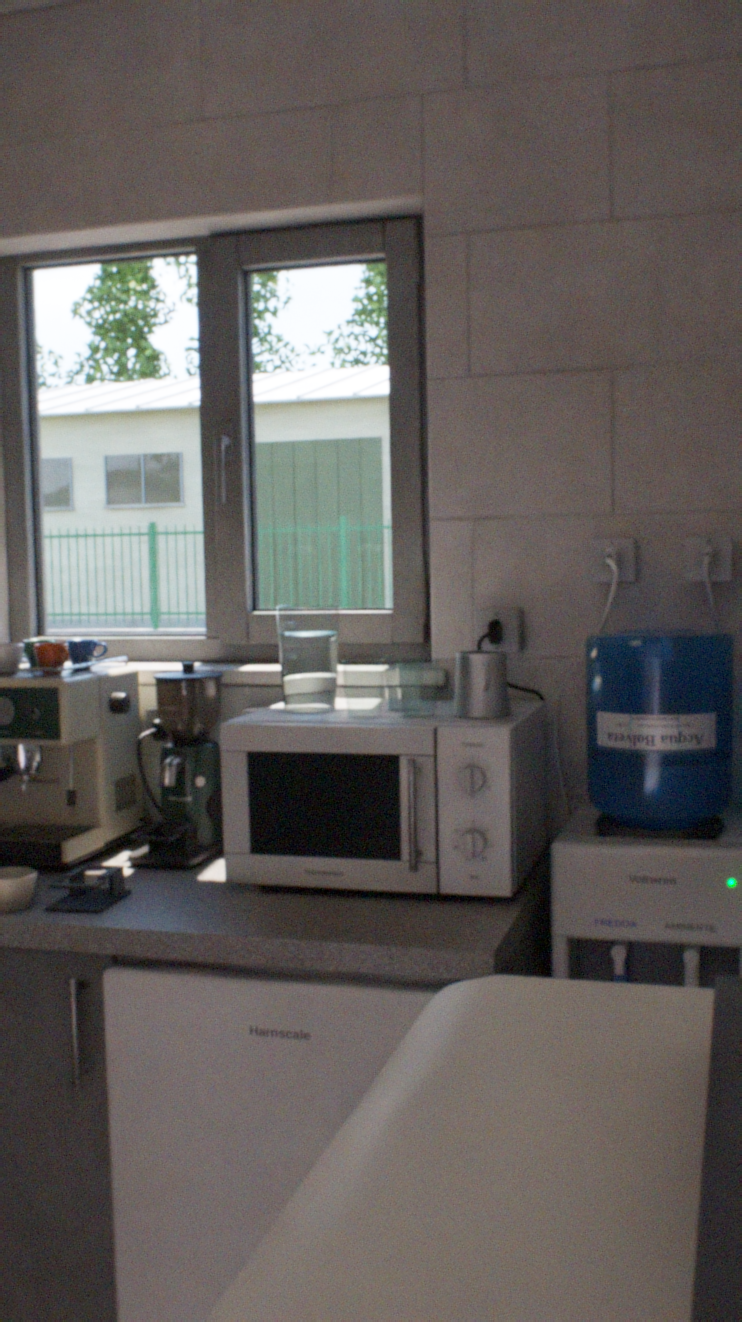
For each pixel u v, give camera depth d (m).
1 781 2.176
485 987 0.188
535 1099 0.148
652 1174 0.130
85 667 2.365
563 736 2.288
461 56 2.242
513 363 2.260
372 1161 0.134
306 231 2.449
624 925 1.951
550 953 2.206
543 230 2.228
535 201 2.228
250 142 2.359
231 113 2.365
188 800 2.284
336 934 1.799
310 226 2.469
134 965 1.873
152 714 2.441
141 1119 1.856
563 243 2.220
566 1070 0.157
